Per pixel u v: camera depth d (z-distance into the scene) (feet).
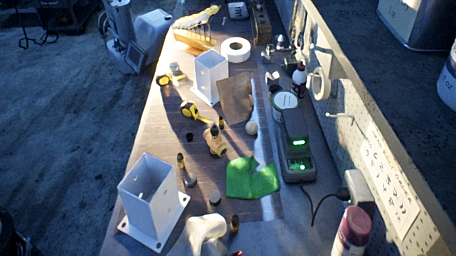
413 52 1.189
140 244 2.535
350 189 2.435
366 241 2.134
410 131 0.839
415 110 0.910
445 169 0.737
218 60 4.187
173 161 3.223
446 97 0.914
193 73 4.567
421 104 0.933
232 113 3.820
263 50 5.153
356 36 1.294
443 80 0.930
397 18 1.269
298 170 2.994
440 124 0.863
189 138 3.415
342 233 2.215
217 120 3.745
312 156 3.146
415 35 1.161
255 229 2.644
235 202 2.845
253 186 2.978
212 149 3.225
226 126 3.662
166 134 3.540
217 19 6.131
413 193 1.822
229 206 2.811
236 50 4.850
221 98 3.885
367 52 1.186
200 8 6.490
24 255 4.484
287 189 2.967
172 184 2.611
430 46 1.172
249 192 2.903
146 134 3.536
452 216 0.641
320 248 2.524
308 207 2.816
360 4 1.585
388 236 2.129
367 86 1.005
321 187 2.990
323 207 2.818
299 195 2.916
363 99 1.018
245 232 2.622
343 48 1.210
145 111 3.865
